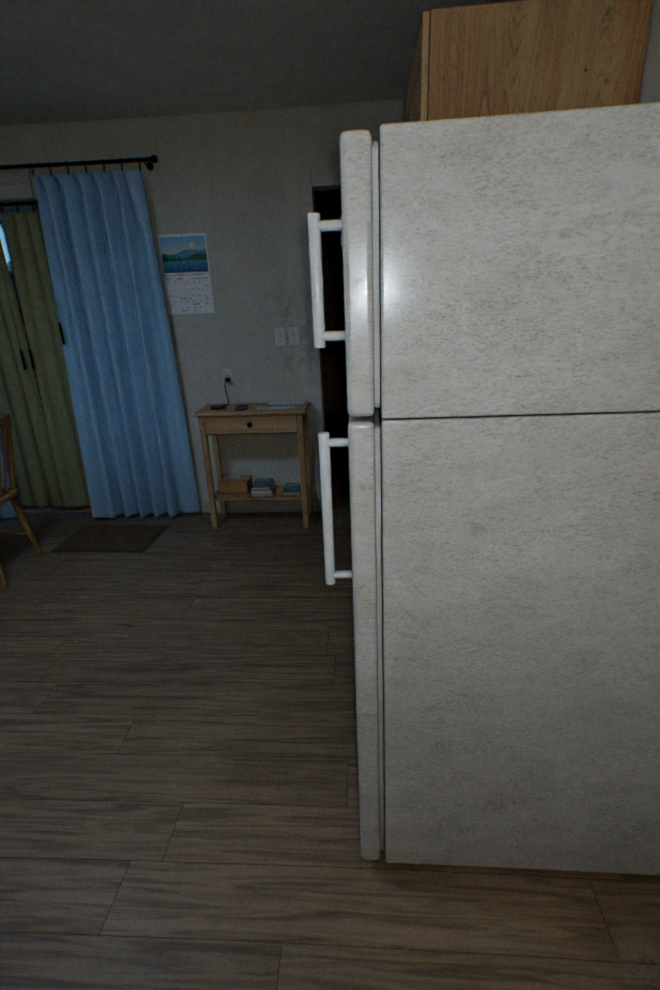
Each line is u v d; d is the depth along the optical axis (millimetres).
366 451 1025
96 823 1594
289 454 3704
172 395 3525
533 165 846
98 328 3402
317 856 1470
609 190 851
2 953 1291
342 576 1164
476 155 847
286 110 3009
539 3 1399
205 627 2521
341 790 1660
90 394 3518
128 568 3124
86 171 3098
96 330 3393
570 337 930
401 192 871
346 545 3290
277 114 3018
